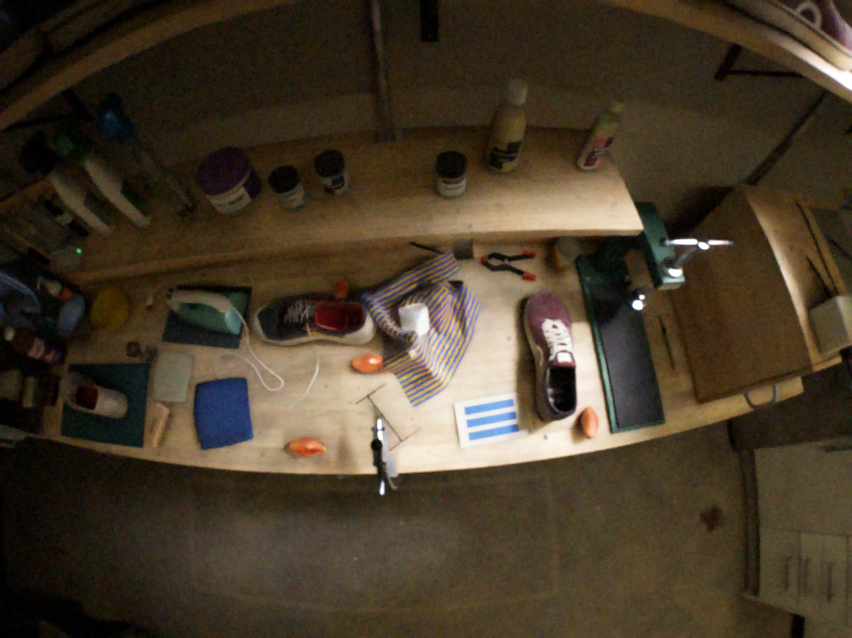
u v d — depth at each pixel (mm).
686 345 771
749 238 540
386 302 810
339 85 462
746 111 469
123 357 766
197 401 705
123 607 1072
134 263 456
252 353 771
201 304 740
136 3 171
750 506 1299
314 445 674
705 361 698
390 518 1402
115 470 1403
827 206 547
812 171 583
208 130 493
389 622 1201
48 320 707
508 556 1328
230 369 763
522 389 750
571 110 525
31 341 617
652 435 700
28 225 514
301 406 733
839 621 488
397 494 1445
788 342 453
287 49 391
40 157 297
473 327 796
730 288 609
